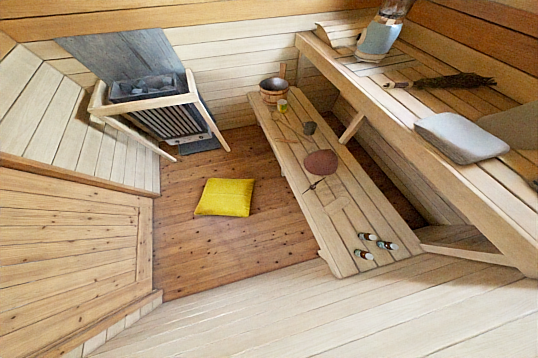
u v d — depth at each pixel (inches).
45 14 29.11
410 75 31.02
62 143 32.54
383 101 27.04
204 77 47.35
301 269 39.53
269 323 20.87
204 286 42.92
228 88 52.82
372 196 36.03
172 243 48.42
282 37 42.30
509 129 21.00
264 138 69.76
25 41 31.68
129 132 43.44
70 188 32.86
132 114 41.97
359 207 35.00
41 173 29.00
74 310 26.85
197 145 67.79
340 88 33.58
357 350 13.76
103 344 26.92
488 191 18.56
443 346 12.26
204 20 35.25
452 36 30.98
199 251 47.25
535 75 24.33
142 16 32.35
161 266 45.36
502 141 20.33
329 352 14.27
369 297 20.87
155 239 49.03
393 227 32.58
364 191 37.20
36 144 28.45
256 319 22.55
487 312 14.19
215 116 63.30
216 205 49.18
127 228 42.23
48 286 25.28
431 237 38.34
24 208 25.95
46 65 35.26
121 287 35.48
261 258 46.20
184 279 43.75
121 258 37.83
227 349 18.01
